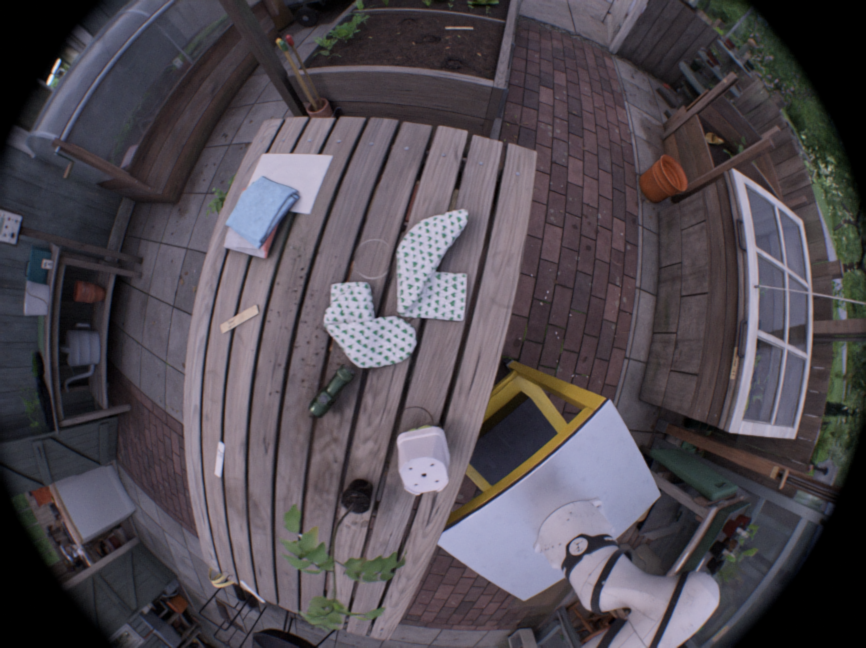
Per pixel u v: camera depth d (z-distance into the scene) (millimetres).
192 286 1256
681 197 1090
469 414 391
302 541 192
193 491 399
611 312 1173
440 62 729
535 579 405
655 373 1056
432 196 408
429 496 387
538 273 1193
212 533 401
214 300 418
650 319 1162
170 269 1271
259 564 386
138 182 852
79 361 805
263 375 405
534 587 403
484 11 745
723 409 548
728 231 634
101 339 1016
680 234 983
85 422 936
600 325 1172
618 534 403
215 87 1100
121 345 1274
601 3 1314
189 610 1119
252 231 388
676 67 942
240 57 1121
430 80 714
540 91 1244
